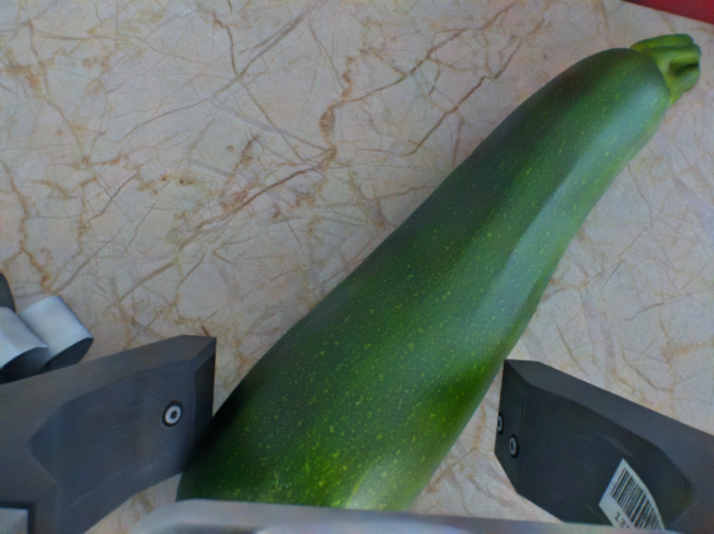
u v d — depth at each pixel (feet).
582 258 0.587
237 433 0.378
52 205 0.587
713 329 0.570
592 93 0.500
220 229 0.585
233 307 0.564
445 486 0.524
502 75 0.643
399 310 0.409
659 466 0.289
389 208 0.596
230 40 0.645
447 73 0.641
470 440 0.536
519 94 0.637
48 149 0.604
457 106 0.631
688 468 0.269
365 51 0.646
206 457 0.382
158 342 0.420
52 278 0.567
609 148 0.495
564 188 0.472
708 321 0.573
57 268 0.570
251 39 0.646
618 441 0.321
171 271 0.572
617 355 0.561
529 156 0.475
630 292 0.578
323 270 0.576
